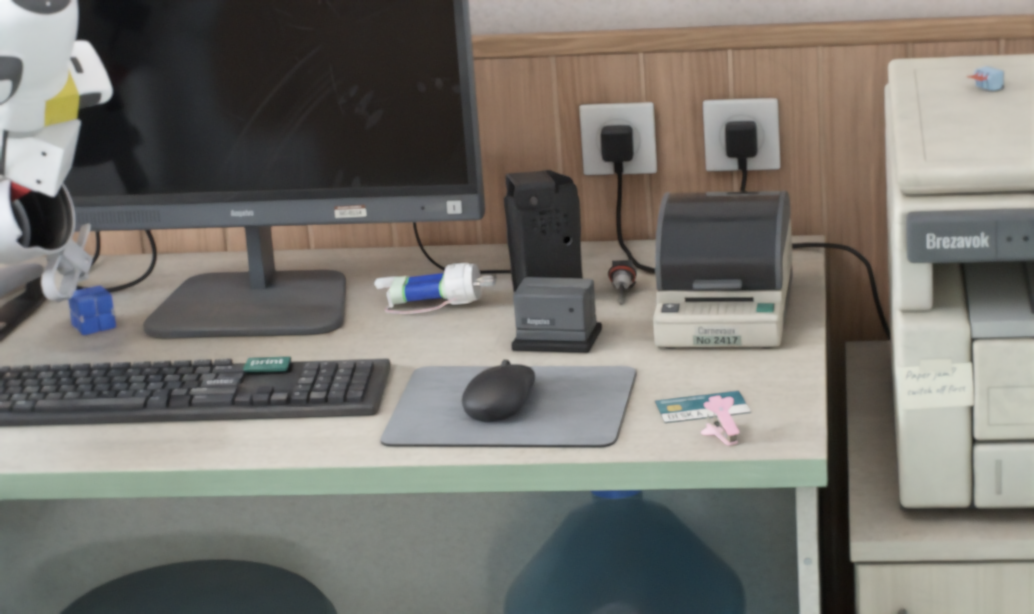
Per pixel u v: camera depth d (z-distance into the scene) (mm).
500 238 3002
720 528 2972
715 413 2503
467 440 2480
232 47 2746
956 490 2522
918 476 2521
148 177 2812
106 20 2750
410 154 2770
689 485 2420
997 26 2842
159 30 2748
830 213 2947
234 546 3049
